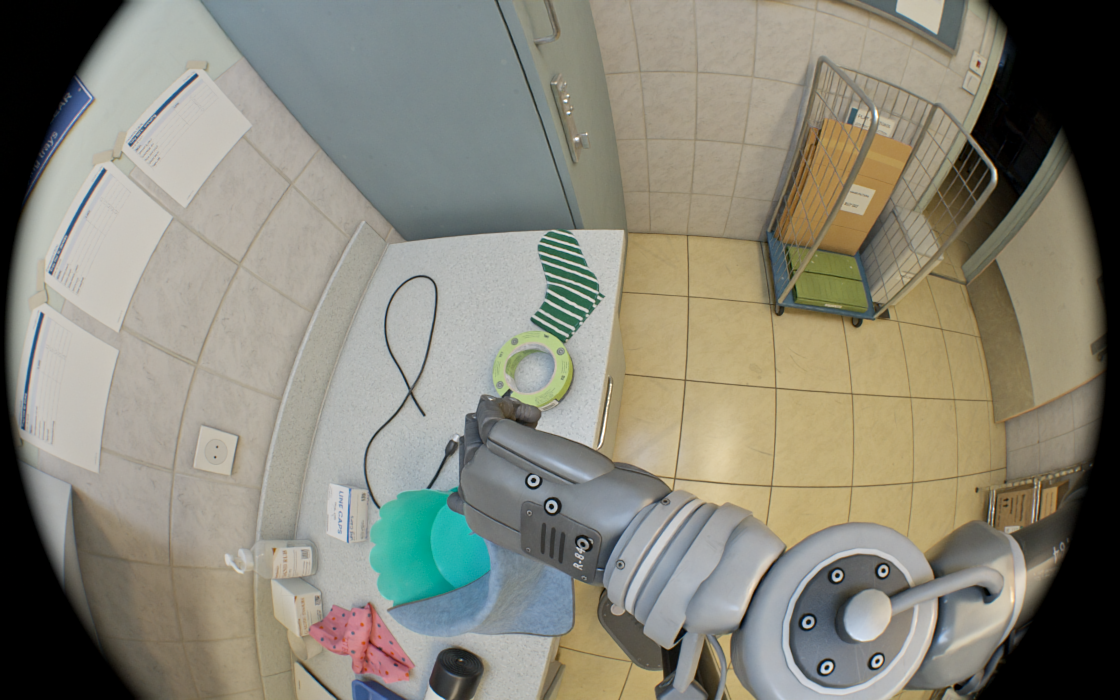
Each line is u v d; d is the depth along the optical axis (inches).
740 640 2.32
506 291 22.18
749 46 23.78
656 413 49.74
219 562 11.39
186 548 9.01
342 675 12.57
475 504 5.79
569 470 5.08
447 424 19.27
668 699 3.55
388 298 25.54
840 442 38.36
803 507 36.68
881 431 35.97
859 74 18.94
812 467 38.64
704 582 2.93
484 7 9.93
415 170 22.07
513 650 12.58
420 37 11.47
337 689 11.87
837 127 26.35
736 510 3.83
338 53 11.58
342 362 24.23
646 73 32.46
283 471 18.65
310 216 20.57
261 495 16.53
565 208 24.11
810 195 38.22
